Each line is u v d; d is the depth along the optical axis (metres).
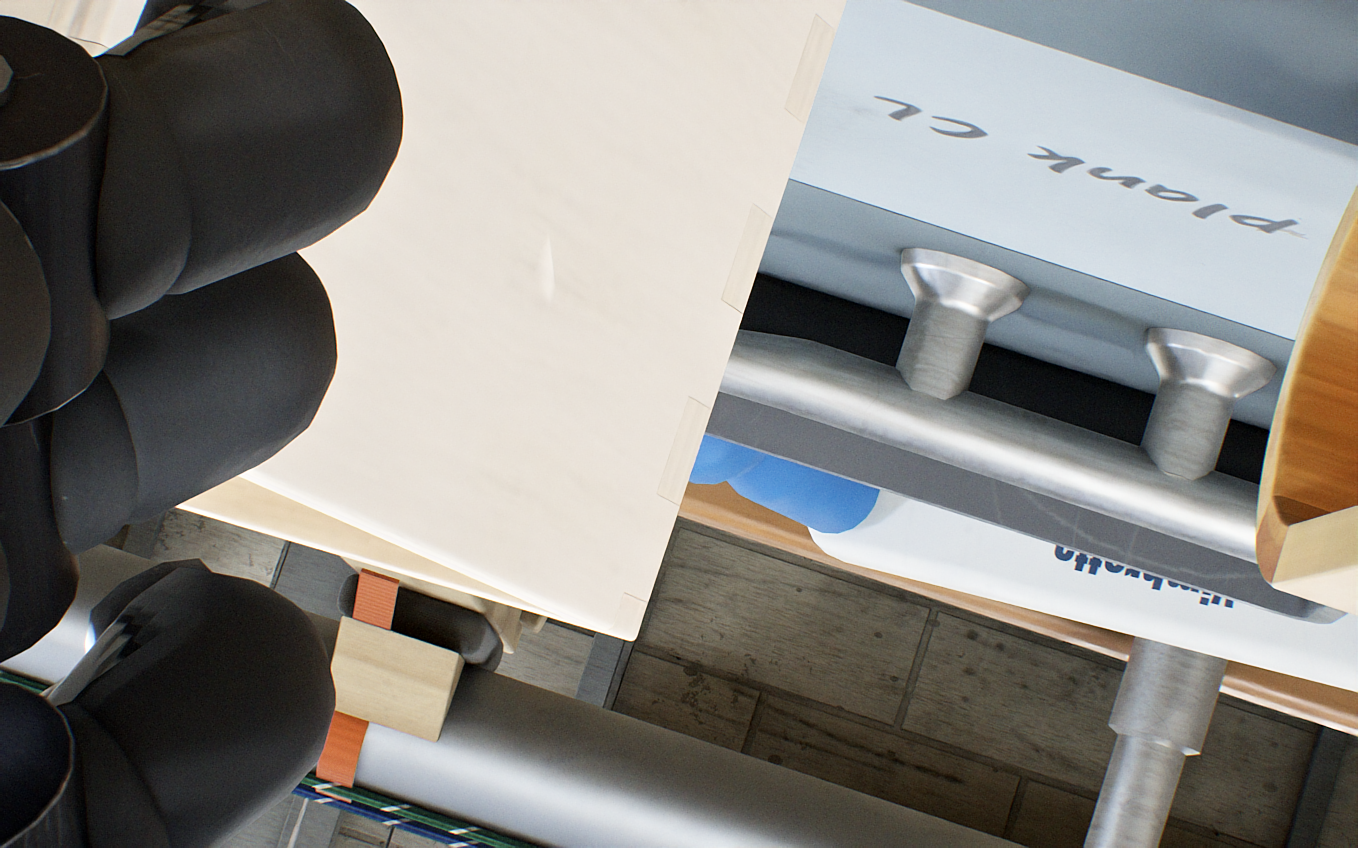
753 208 0.379
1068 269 0.741
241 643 0.149
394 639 2.136
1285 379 0.537
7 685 0.146
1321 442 0.527
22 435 0.135
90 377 0.128
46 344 0.121
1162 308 0.749
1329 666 0.989
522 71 0.333
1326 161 0.583
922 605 5.519
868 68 0.623
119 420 0.139
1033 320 0.812
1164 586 1.025
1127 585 1.032
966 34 0.577
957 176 0.687
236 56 0.128
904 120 0.654
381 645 2.142
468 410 0.338
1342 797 5.481
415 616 2.158
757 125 0.376
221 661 0.148
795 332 0.860
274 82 0.129
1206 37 0.532
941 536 1.074
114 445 0.139
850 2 0.581
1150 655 1.172
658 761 2.210
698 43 0.361
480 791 2.200
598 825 2.196
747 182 0.377
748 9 0.369
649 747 2.219
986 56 0.587
